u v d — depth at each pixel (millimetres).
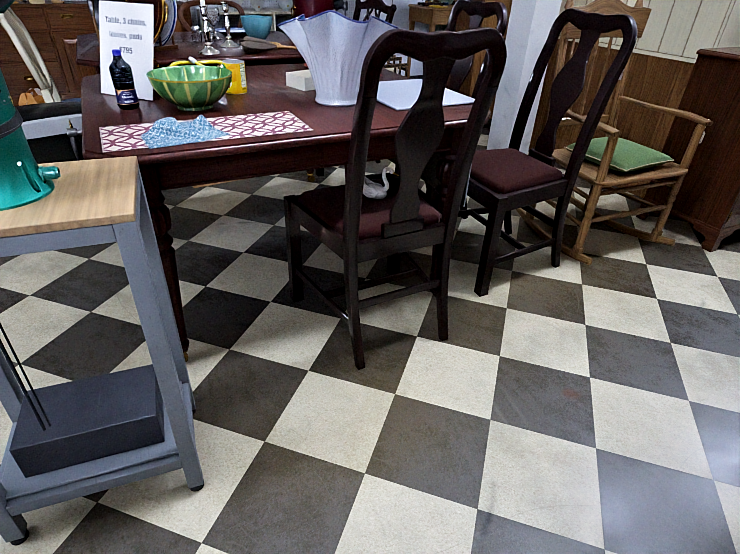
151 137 1235
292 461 1320
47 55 4035
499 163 1995
